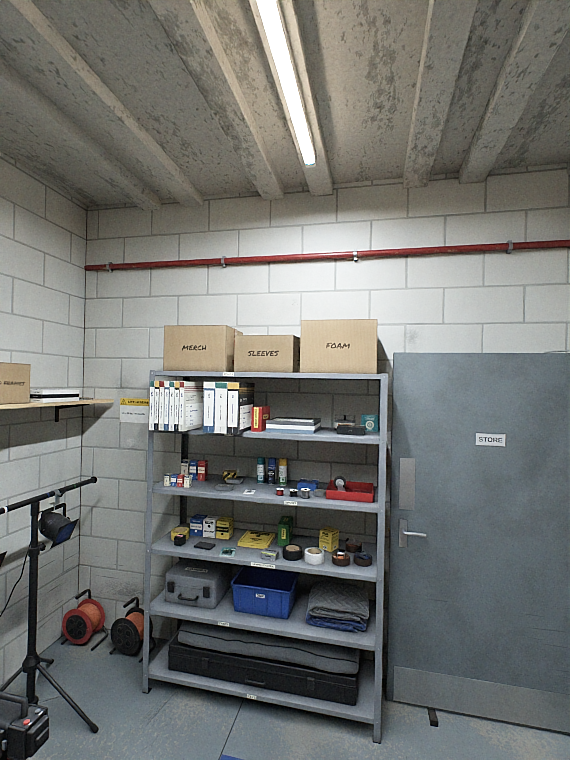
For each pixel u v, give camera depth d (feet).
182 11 4.263
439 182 7.831
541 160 7.285
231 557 7.196
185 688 7.632
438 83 5.196
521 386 6.960
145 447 9.215
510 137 6.638
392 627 7.393
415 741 6.596
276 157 7.369
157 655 7.983
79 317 9.440
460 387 7.174
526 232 7.486
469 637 7.108
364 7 4.413
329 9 4.445
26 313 7.995
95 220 9.564
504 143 6.435
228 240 8.803
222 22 4.633
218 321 8.839
